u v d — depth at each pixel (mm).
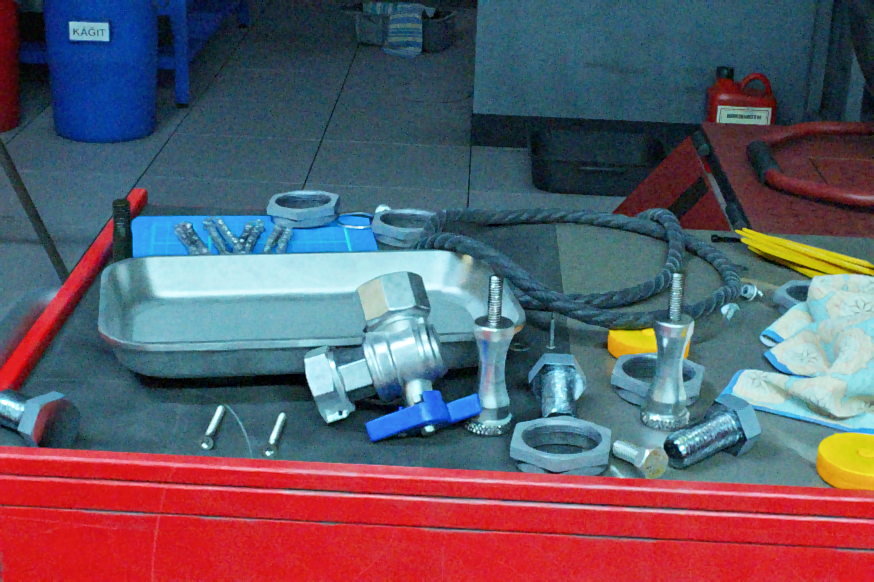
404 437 848
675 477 814
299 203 1199
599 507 791
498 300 835
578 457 798
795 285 1054
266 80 5392
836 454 816
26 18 4956
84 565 812
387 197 4193
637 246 1159
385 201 4160
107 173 4299
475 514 794
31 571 815
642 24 4564
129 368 878
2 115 4624
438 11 6040
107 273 952
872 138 3007
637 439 855
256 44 5933
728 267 1090
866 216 2538
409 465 817
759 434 832
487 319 841
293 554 806
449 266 1015
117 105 4543
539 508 791
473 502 792
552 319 963
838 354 890
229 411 870
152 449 823
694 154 2922
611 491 787
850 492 789
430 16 5965
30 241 3754
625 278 1093
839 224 2493
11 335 1090
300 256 999
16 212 3954
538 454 801
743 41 4571
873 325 901
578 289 1069
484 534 798
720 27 4559
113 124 4560
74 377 904
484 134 4698
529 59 4612
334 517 797
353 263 1005
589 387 917
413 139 4750
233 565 809
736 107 4449
